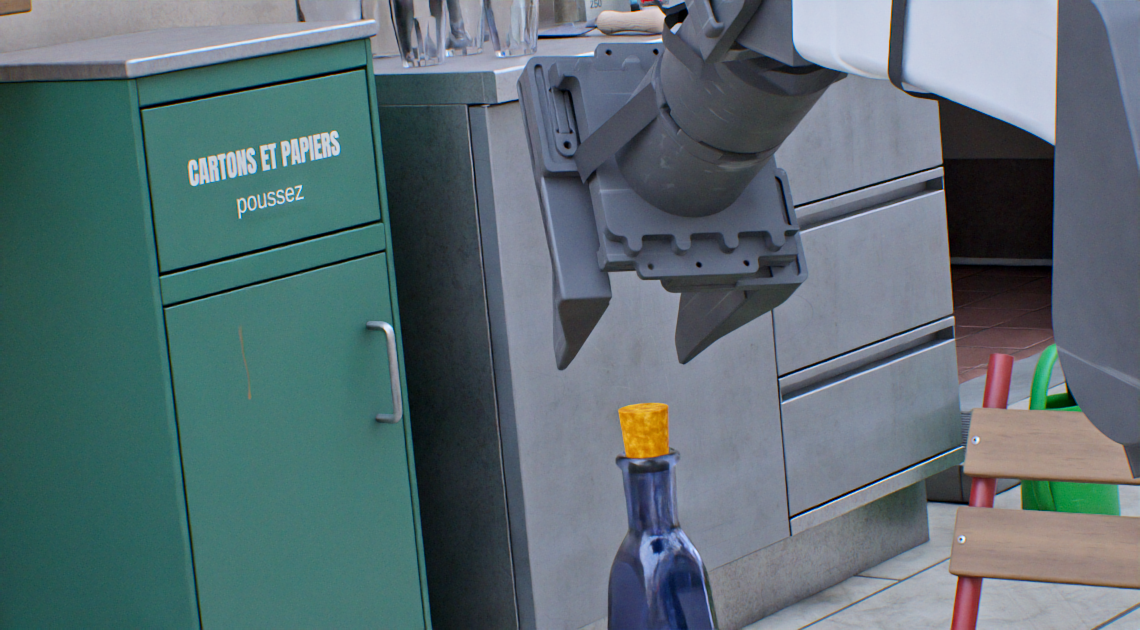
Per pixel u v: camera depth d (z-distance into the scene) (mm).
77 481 3626
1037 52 861
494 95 3807
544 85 1173
